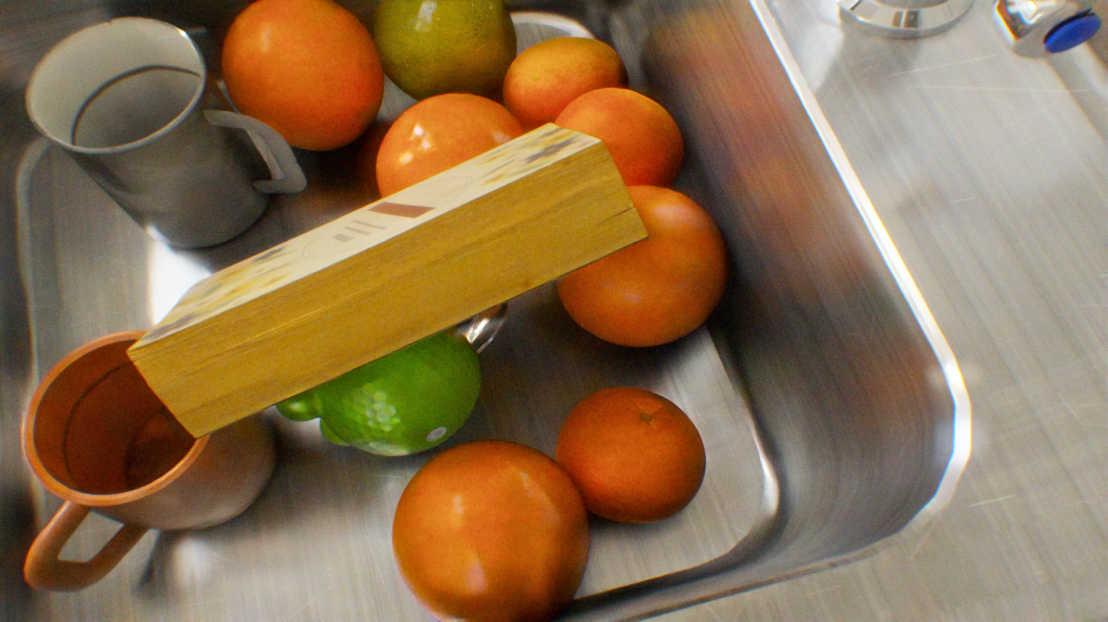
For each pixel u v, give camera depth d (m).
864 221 0.282
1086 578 0.231
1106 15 0.241
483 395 0.429
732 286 0.408
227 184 0.437
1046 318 0.262
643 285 0.367
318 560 0.400
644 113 0.401
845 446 0.333
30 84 0.394
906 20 0.302
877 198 0.281
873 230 0.279
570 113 0.411
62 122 0.415
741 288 0.398
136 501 0.333
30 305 0.460
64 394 0.364
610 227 0.303
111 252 0.472
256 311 0.293
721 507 0.402
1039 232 0.274
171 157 0.398
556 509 0.334
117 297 0.460
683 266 0.368
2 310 0.442
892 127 0.292
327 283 0.294
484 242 0.296
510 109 0.460
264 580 0.397
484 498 0.326
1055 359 0.256
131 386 0.401
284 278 0.307
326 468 0.417
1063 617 0.232
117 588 0.398
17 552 0.395
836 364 0.326
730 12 0.339
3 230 0.466
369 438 0.370
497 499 0.326
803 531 0.349
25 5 0.443
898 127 0.292
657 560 0.393
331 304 0.295
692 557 0.393
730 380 0.427
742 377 0.423
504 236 0.296
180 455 0.417
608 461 0.355
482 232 0.296
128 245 0.473
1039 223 0.275
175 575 0.400
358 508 0.409
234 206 0.452
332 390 0.365
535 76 0.440
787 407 0.381
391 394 0.359
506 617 0.330
